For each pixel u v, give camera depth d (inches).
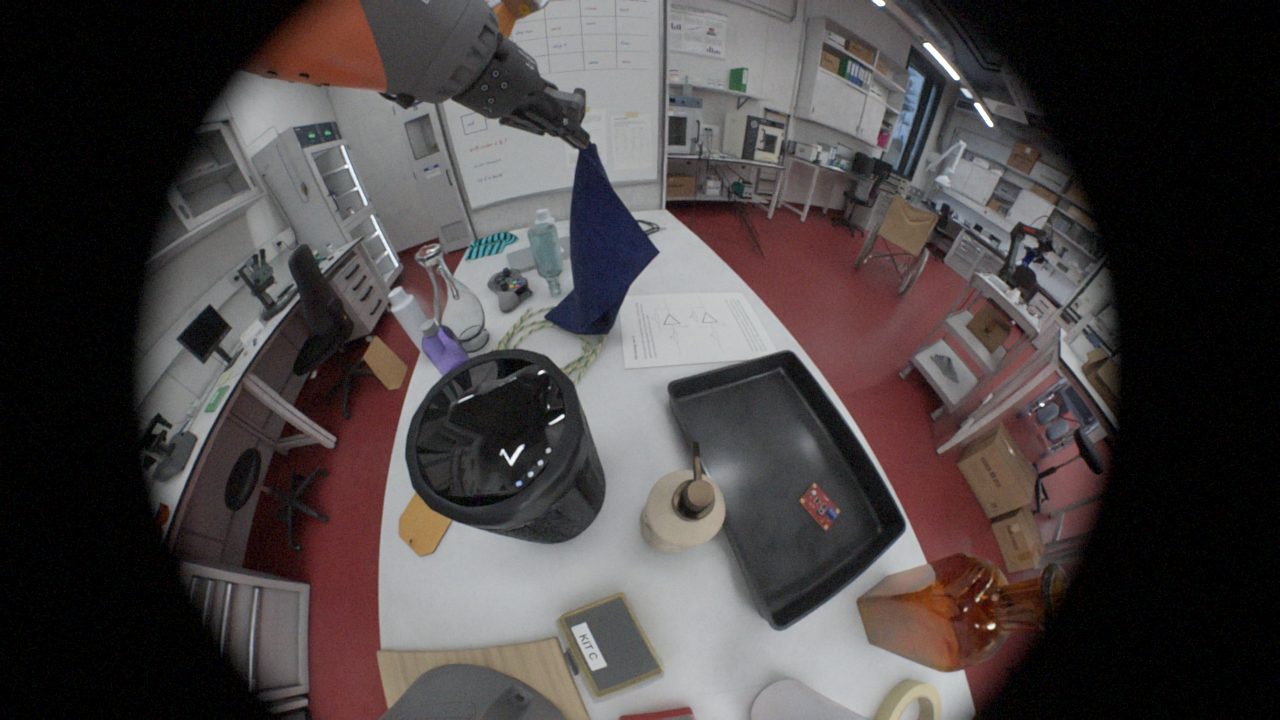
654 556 10.78
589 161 11.04
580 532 11.05
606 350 19.03
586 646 7.30
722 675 6.88
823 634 7.24
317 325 34.85
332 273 49.99
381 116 56.51
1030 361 26.02
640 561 10.65
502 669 6.80
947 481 32.89
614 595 9.27
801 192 132.77
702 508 6.34
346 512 33.70
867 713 3.73
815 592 8.31
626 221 13.45
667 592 9.67
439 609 8.44
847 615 7.53
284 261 41.61
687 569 10.30
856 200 104.05
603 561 10.68
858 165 109.00
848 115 81.42
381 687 15.06
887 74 60.86
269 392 26.25
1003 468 22.59
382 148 67.11
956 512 28.19
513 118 7.64
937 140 88.01
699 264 26.78
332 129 36.55
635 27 16.95
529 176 30.49
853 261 94.39
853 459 12.17
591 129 27.36
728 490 12.53
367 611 23.05
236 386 18.43
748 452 13.78
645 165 32.89
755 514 11.61
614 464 13.81
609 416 15.67
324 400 51.45
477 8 2.62
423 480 5.91
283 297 34.64
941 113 70.03
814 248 98.90
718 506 7.71
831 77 65.31
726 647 7.75
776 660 6.93
